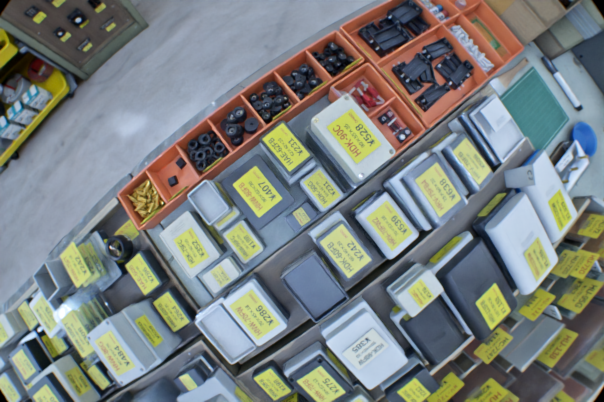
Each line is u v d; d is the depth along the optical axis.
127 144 1.191
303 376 0.309
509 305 0.303
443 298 0.346
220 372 0.341
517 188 0.351
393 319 0.339
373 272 0.394
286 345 0.353
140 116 1.199
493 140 0.350
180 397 0.318
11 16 0.706
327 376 0.309
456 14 0.418
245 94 0.406
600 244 0.352
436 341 0.311
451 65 0.426
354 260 0.319
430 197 0.328
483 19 0.437
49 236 1.164
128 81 1.212
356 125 0.324
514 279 0.315
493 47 0.435
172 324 0.376
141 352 0.301
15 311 0.359
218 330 0.359
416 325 0.313
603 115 0.435
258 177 0.370
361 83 0.419
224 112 0.411
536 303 0.352
